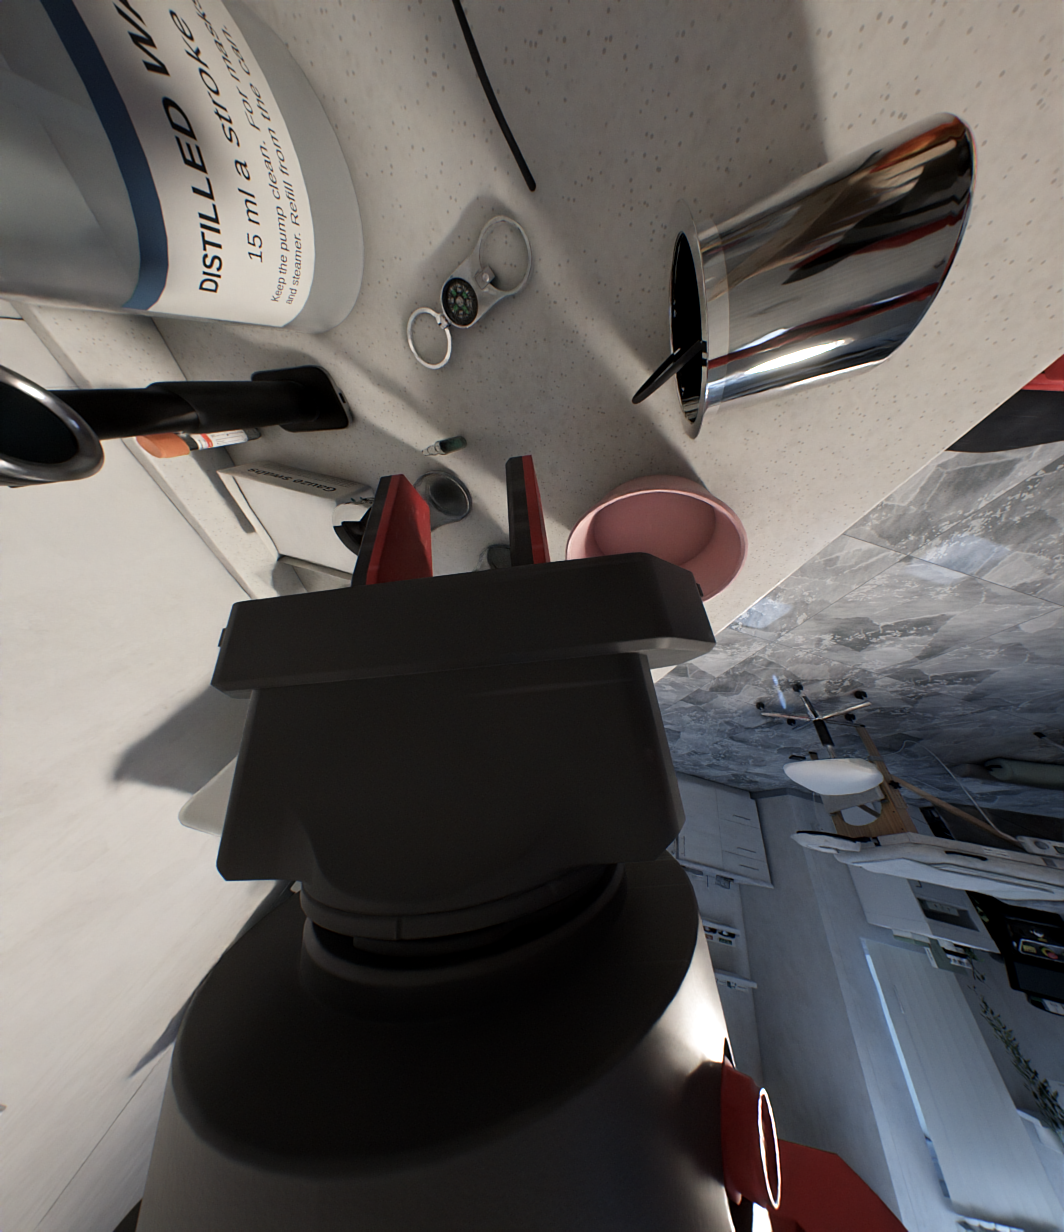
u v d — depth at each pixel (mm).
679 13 92
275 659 60
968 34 85
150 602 275
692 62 97
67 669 241
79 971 347
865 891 2233
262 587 359
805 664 1480
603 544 253
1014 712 1406
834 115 99
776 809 2815
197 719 366
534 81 106
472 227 137
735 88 99
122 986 414
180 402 149
